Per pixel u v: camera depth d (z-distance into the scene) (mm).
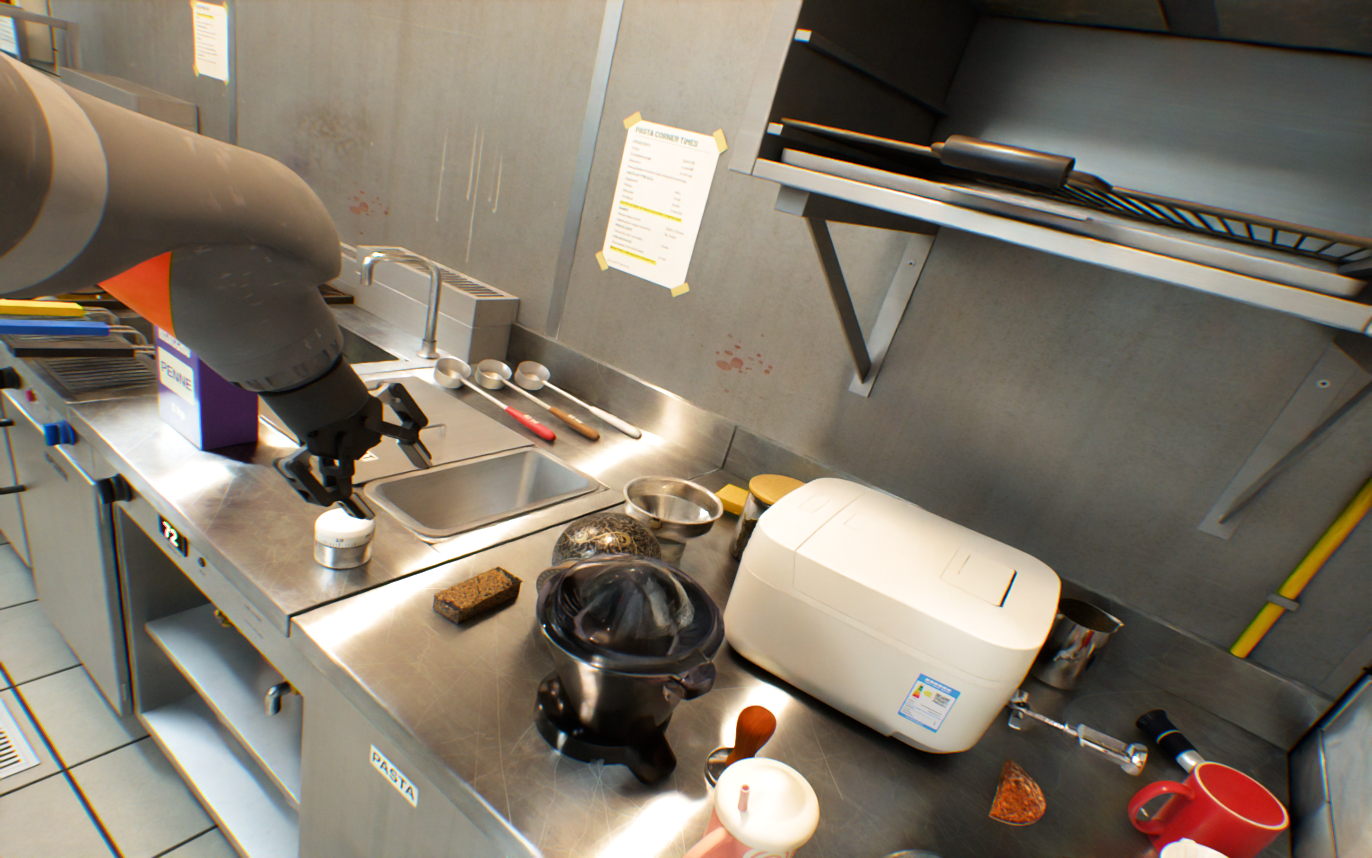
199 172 427
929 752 789
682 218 1311
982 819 719
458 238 1687
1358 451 842
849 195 678
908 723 746
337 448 655
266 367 566
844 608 741
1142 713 945
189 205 419
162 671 1367
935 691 718
